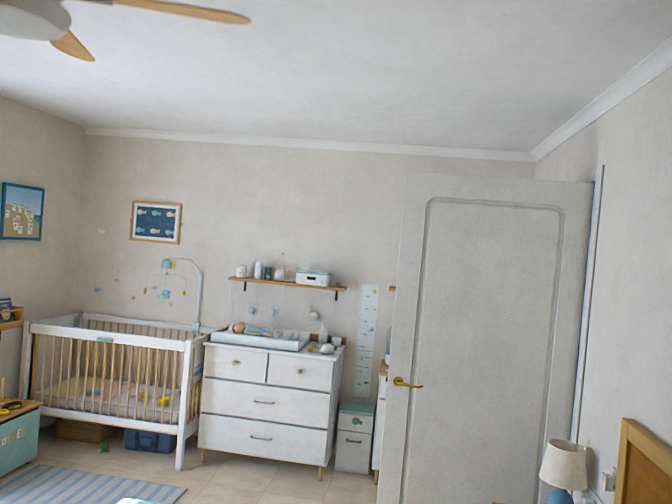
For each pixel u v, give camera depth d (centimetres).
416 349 268.0
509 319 260.5
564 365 256.6
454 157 401.9
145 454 389.8
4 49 253.4
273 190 423.0
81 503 313.8
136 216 439.4
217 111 345.2
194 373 378.7
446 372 265.2
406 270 267.6
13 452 340.7
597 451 223.5
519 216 259.5
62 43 164.5
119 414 378.9
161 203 435.3
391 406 269.1
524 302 259.4
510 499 260.9
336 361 371.8
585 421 240.8
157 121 395.5
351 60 226.6
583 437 241.6
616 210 226.5
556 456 224.5
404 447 268.6
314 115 332.7
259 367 372.0
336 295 415.2
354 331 414.0
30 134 383.2
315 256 418.3
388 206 409.5
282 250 422.2
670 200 179.2
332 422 380.6
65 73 286.1
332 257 416.2
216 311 430.7
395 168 408.5
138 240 438.5
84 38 228.2
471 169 400.0
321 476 370.7
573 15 167.5
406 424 268.3
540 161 377.3
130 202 441.3
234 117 358.7
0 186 360.0
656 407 176.0
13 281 379.6
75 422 401.3
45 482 334.8
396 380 267.8
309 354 367.8
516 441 260.3
